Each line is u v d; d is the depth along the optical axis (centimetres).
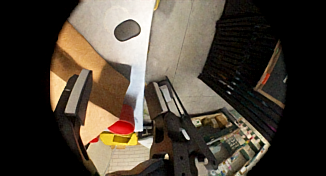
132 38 21.2
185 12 90.3
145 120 174.1
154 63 116.2
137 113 36.4
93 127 14.3
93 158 64.7
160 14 85.6
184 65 130.5
